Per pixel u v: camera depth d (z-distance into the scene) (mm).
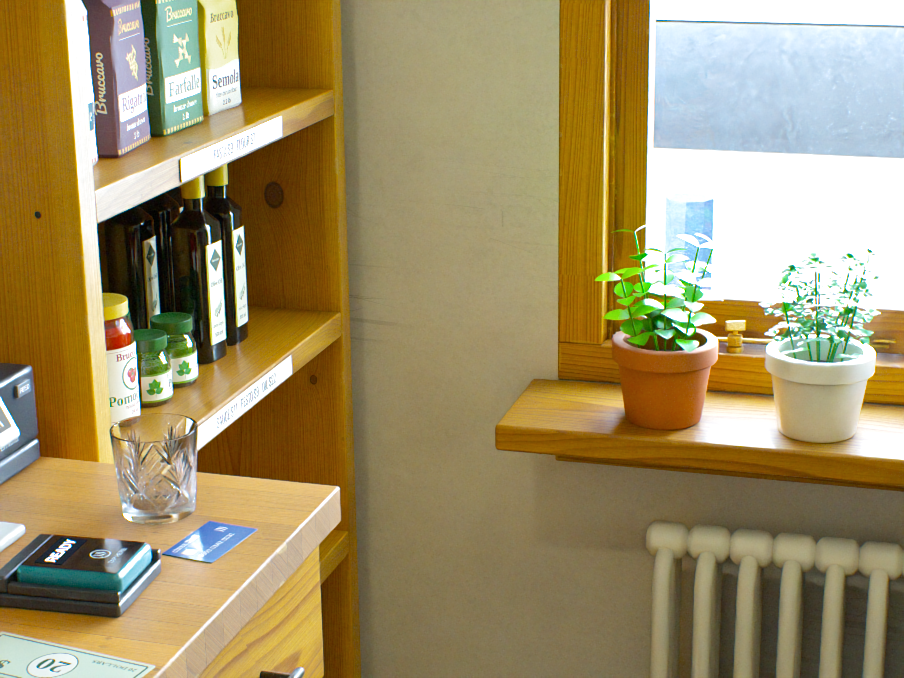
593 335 2665
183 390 2290
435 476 2810
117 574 1502
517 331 2699
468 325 2720
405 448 2811
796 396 2393
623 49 2578
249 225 2649
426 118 2644
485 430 2762
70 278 1861
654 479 2702
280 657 1729
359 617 2926
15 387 1798
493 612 2850
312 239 2625
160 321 2283
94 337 1887
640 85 2586
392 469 2829
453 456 2791
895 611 2649
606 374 2677
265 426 2739
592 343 2669
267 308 2669
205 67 2312
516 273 2672
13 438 1685
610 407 2569
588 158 2589
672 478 2693
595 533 2757
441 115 2636
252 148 2267
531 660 2854
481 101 2611
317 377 2688
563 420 2516
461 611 2866
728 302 2641
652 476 2702
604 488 2731
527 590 2820
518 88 2589
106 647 1445
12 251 1872
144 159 2035
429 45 2610
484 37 2582
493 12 2568
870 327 2589
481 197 2654
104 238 2600
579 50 2547
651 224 2516
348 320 2678
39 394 1914
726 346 2626
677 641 2671
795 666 2569
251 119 2297
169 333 2275
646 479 2706
